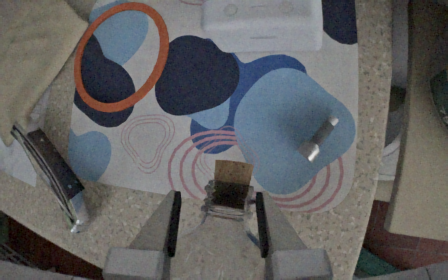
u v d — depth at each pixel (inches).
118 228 8.95
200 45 8.37
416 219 7.73
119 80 9.13
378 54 6.96
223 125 8.02
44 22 10.31
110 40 9.38
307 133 7.36
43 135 9.73
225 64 8.11
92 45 9.62
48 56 9.89
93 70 9.51
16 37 10.92
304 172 7.33
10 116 10.36
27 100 10.01
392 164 16.94
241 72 7.96
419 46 7.93
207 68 8.26
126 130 8.93
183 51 8.52
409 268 35.04
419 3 7.91
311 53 7.42
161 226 3.79
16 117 10.18
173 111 8.49
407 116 8.15
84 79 9.61
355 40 7.08
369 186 6.89
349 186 6.96
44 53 10.07
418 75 7.93
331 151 7.15
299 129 7.43
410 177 7.89
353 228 6.94
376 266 29.68
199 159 8.17
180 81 8.48
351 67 7.09
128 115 8.94
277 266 3.12
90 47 9.65
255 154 7.72
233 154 7.90
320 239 7.17
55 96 10.15
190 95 8.36
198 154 8.19
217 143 8.04
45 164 9.05
